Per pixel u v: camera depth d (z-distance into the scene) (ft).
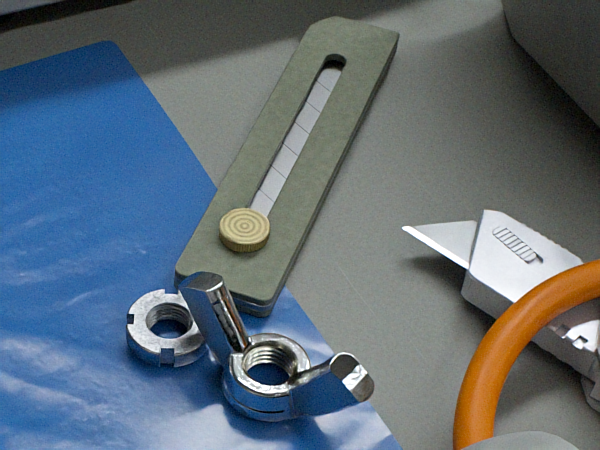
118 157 1.442
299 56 1.513
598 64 1.417
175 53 1.561
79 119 1.481
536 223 1.386
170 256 1.348
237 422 1.216
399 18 1.607
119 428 1.208
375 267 1.344
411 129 1.479
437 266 1.346
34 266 1.336
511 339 1.185
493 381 1.165
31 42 1.573
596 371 1.222
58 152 1.446
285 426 1.213
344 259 1.351
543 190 1.417
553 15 1.463
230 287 1.282
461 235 1.330
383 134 1.473
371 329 1.292
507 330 1.188
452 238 1.327
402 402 1.235
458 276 1.337
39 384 1.236
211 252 1.311
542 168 1.439
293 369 1.210
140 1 1.625
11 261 1.339
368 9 1.618
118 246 1.357
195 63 1.550
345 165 1.440
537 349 1.277
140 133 1.467
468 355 1.272
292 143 1.441
